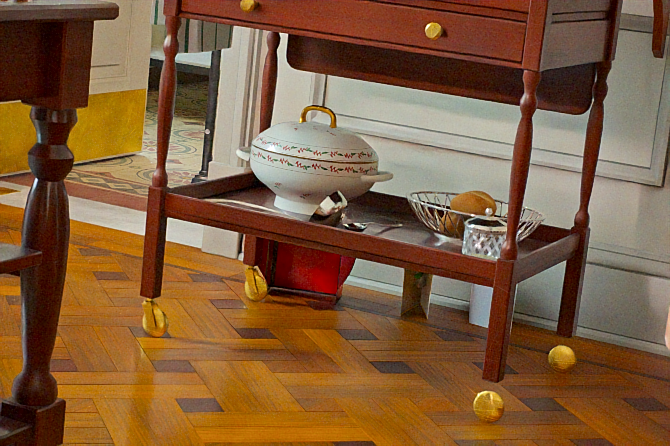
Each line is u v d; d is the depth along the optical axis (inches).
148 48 207.76
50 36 80.35
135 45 204.93
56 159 81.86
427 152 148.79
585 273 142.47
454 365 129.81
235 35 155.66
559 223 143.78
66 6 78.14
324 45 137.63
